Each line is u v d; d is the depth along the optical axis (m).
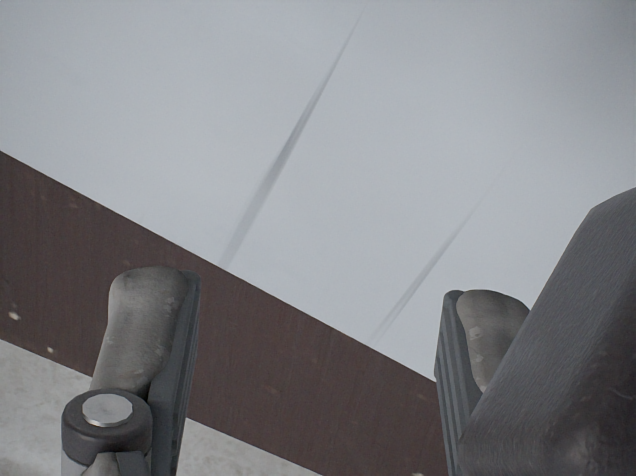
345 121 0.295
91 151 0.331
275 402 0.407
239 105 0.303
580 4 0.255
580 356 0.107
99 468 0.222
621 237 0.114
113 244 0.382
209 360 0.404
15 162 0.372
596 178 0.282
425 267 0.318
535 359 0.116
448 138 0.288
